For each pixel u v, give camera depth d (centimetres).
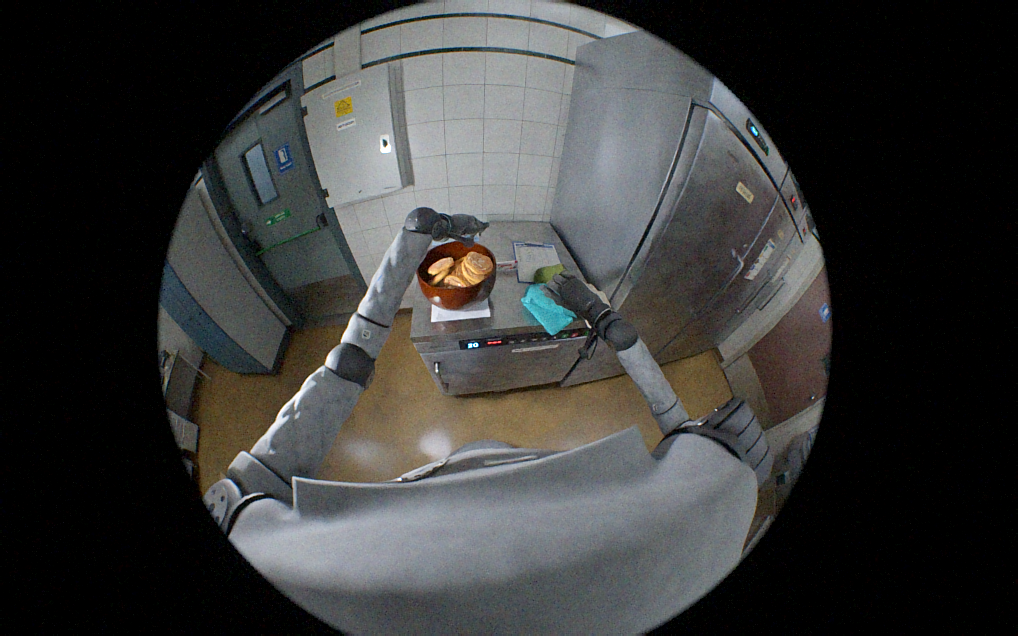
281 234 102.5
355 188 82.1
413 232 34.7
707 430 10.9
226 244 73.2
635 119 37.3
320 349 163.8
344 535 6.8
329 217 100.2
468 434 134.5
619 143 49.5
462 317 76.9
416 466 119.4
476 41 36.3
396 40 27.1
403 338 175.2
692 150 25.6
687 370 163.4
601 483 11.4
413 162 89.3
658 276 61.7
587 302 47.3
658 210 46.7
